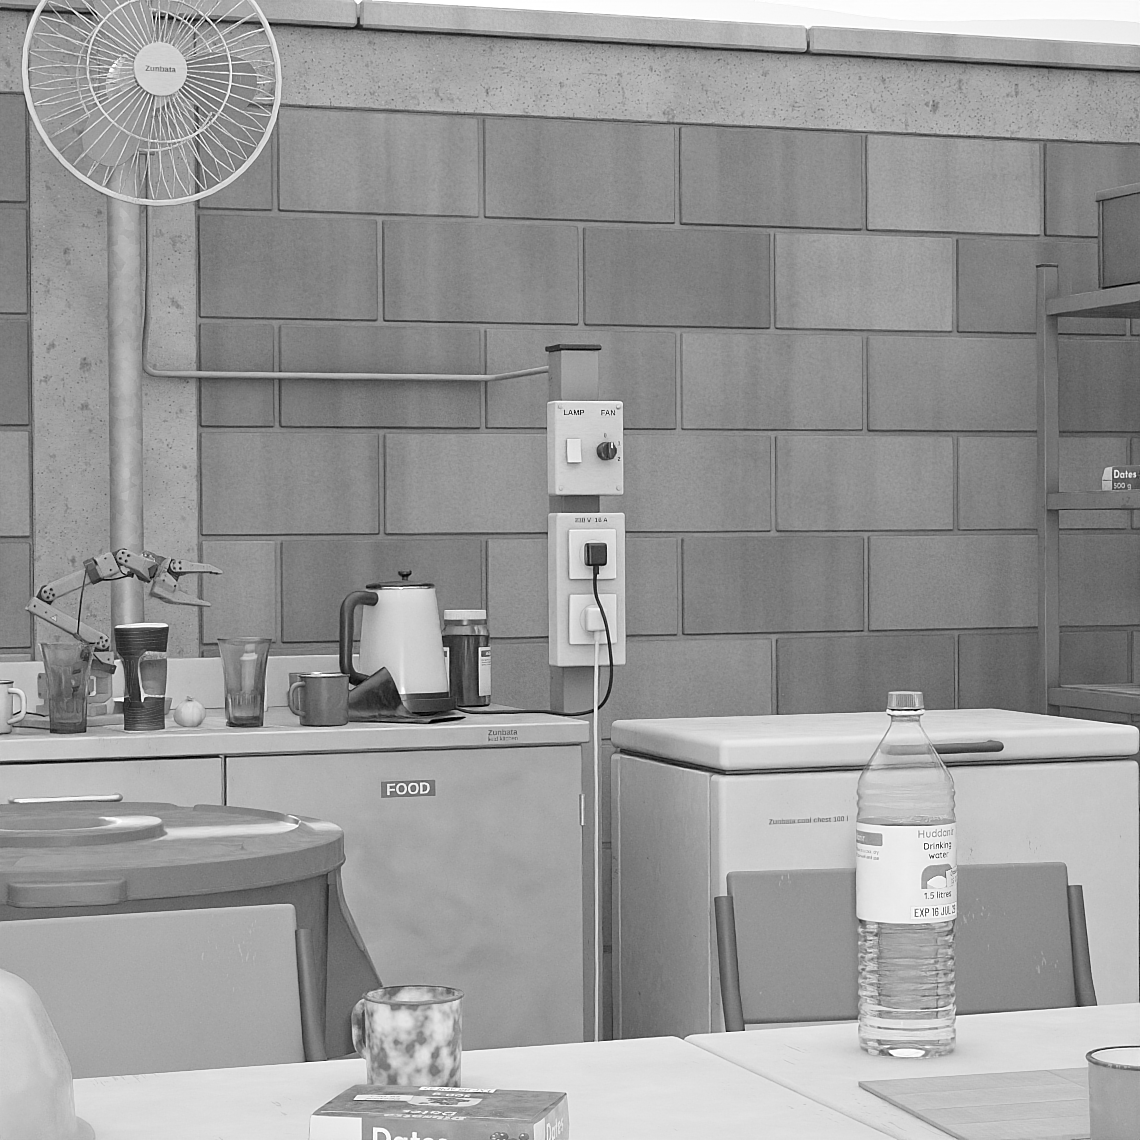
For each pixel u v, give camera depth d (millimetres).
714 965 4640
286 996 2823
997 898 3138
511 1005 4479
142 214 5032
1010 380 5623
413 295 5206
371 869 4398
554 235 5297
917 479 5557
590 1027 4753
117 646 4319
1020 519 5636
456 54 5226
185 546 5066
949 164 5571
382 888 4405
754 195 5431
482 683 4875
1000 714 5188
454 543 5237
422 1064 2267
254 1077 2365
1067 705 5341
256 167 5102
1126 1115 1976
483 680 4876
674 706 5391
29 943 2735
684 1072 2374
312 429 5149
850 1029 2572
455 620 4869
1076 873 4830
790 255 5459
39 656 4981
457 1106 2010
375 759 4398
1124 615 5718
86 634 4490
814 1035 2543
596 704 4665
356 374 5148
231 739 4301
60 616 4484
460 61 5229
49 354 4980
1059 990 3125
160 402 5047
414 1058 2266
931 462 5567
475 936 4457
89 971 2752
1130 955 4868
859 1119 2196
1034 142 5638
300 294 5133
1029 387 5637
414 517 5210
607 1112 2213
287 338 5124
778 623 5460
